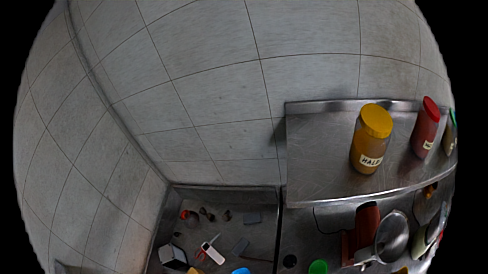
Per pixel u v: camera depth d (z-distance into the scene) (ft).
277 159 2.439
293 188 1.307
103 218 1.947
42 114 1.002
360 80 1.357
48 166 1.120
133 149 2.721
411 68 0.960
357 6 0.869
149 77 1.817
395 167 1.044
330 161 1.340
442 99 0.786
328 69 1.398
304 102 1.674
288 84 1.620
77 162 1.631
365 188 1.079
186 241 3.189
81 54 1.537
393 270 1.445
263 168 2.643
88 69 1.731
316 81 1.521
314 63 1.399
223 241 3.020
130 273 2.159
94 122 1.944
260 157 2.474
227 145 2.421
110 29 1.350
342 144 1.395
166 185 3.514
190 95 1.929
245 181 2.992
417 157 0.956
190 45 1.495
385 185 1.009
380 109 0.949
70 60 1.357
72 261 1.135
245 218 3.115
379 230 1.289
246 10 1.190
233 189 3.094
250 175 2.836
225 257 2.811
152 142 2.710
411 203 1.974
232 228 3.142
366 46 1.097
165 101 2.048
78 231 1.441
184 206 3.736
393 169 1.045
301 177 1.343
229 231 3.119
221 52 1.512
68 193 1.414
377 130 0.865
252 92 1.770
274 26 1.249
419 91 1.061
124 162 2.508
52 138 1.210
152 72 1.764
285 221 2.933
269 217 3.076
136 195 2.695
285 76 1.567
